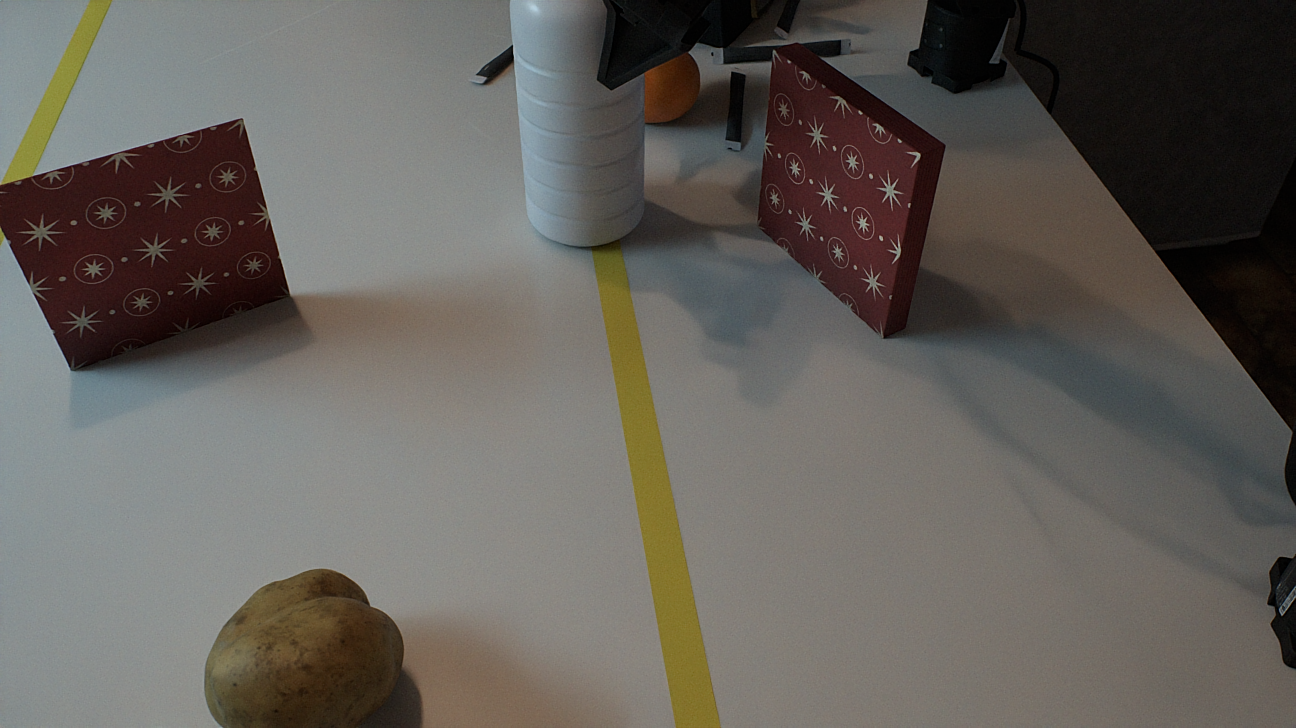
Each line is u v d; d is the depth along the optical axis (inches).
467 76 33.75
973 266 27.27
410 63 34.31
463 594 20.34
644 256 27.49
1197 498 22.04
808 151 25.21
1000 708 18.75
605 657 19.42
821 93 24.02
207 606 20.13
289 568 20.74
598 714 18.64
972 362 24.82
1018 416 23.63
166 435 23.13
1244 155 68.25
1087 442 23.10
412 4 37.14
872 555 21.01
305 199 29.15
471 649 19.52
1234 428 23.41
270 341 25.21
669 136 31.41
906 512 21.76
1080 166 30.42
